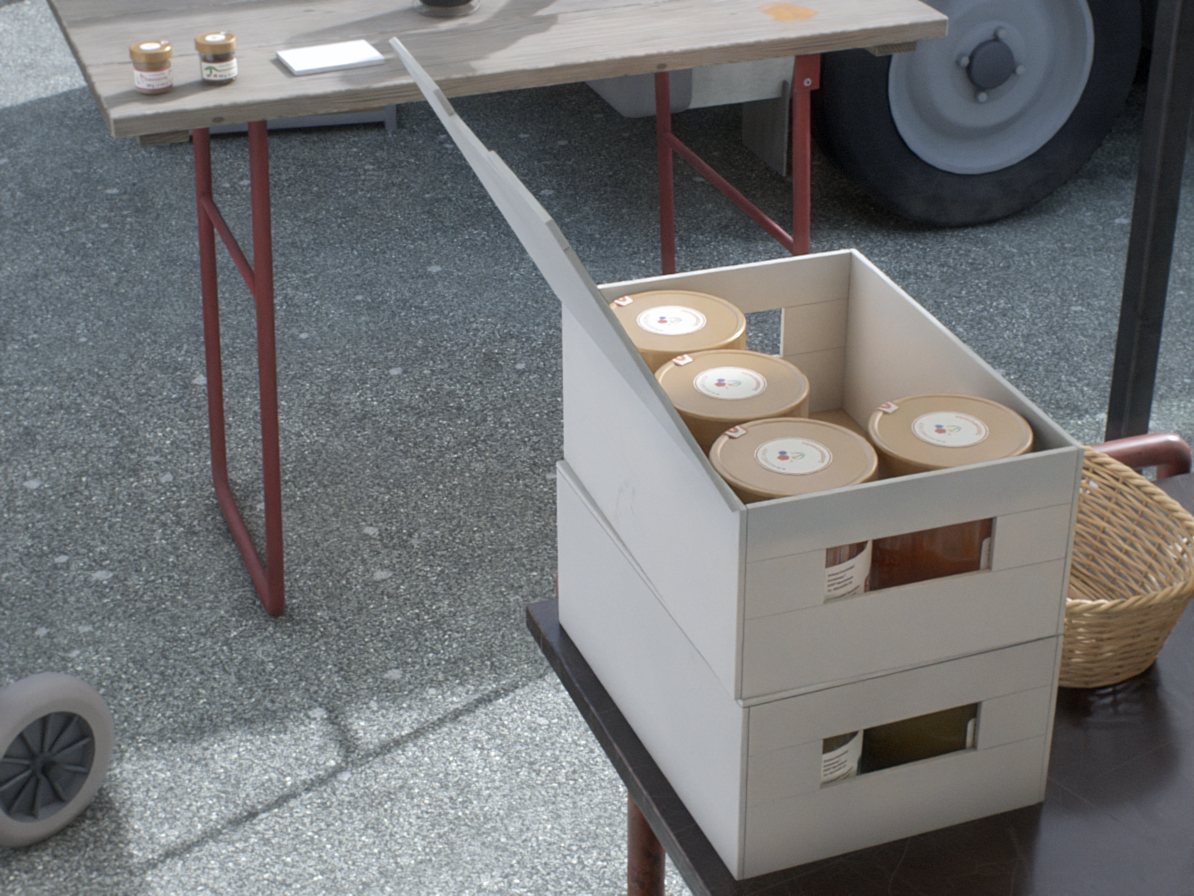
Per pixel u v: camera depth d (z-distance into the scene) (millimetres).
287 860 2346
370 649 2709
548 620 1307
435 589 2834
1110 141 4308
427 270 3755
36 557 2909
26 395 3336
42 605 2803
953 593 1053
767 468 1031
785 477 1024
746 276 1235
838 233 3895
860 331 1257
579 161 4221
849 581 1042
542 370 3406
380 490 3068
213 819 2409
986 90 3798
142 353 3467
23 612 2788
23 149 4293
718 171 4170
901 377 1214
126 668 2674
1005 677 1095
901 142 3776
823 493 1000
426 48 2485
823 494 999
